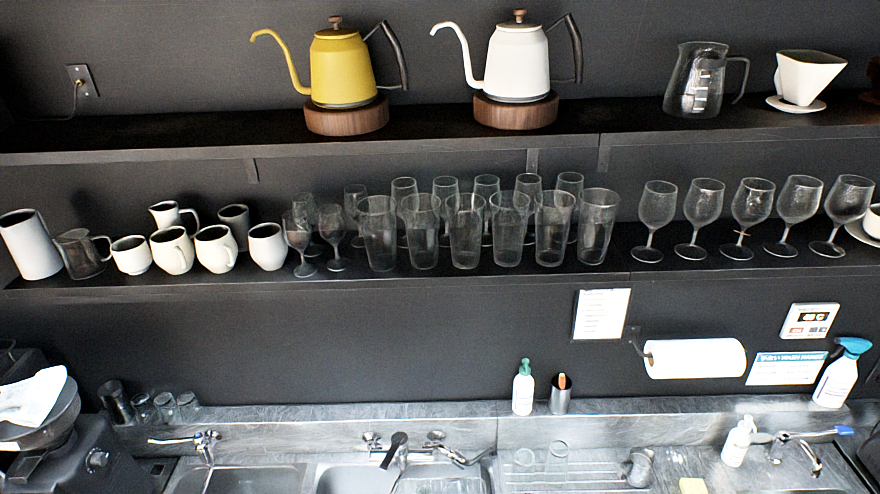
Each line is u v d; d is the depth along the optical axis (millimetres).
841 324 1429
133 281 1117
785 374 1525
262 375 1544
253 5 1004
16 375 1331
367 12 1010
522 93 924
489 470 1554
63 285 1114
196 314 1419
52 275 1148
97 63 1064
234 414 1582
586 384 1559
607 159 1165
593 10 1007
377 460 1476
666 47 1043
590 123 963
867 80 1076
